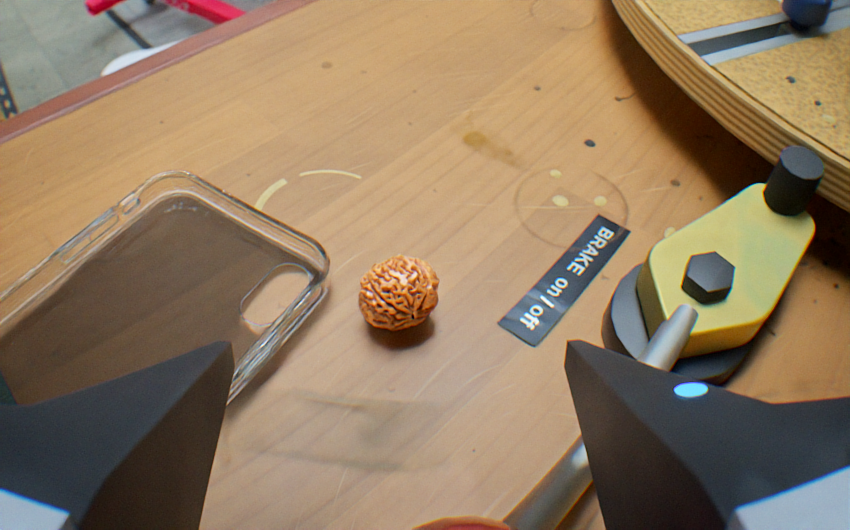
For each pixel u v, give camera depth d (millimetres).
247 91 265
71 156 218
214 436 77
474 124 251
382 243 195
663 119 254
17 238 177
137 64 278
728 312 137
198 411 73
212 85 267
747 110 191
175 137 235
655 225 201
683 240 161
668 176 223
